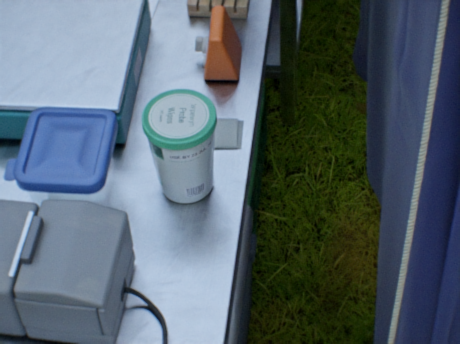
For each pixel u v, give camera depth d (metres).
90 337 1.264
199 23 1.622
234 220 1.392
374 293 2.306
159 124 1.328
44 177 1.313
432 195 1.109
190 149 1.323
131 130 1.495
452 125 1.034
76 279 1.217
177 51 1.587
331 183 2.517
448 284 1.201
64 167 1.328
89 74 1.467
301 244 2.371
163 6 1.649
